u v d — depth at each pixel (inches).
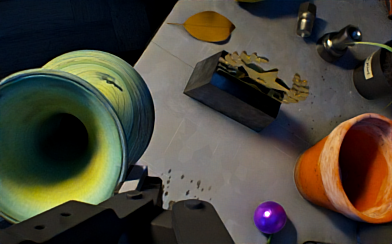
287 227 20.88
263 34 23.04
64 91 5.40
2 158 5.62
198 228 3.83
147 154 19.31
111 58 9.33
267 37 23.08
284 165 21.61
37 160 6.33
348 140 20.78
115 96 8.67
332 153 17.16
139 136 9.20
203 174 20.01
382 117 18.29
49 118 6.81
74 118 10.85
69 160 6.75
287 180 21.48
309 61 23.71
